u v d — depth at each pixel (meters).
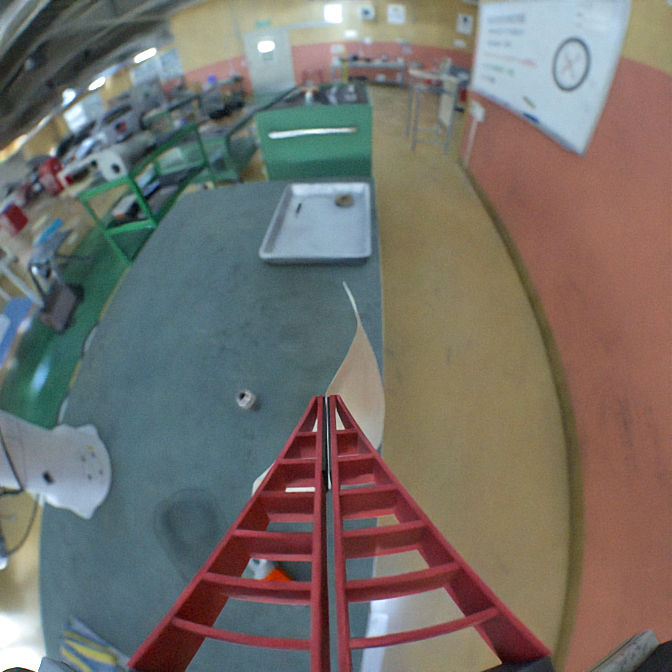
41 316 1.384
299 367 0.428
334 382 0.118
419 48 4.750
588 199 0.796
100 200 3.014
